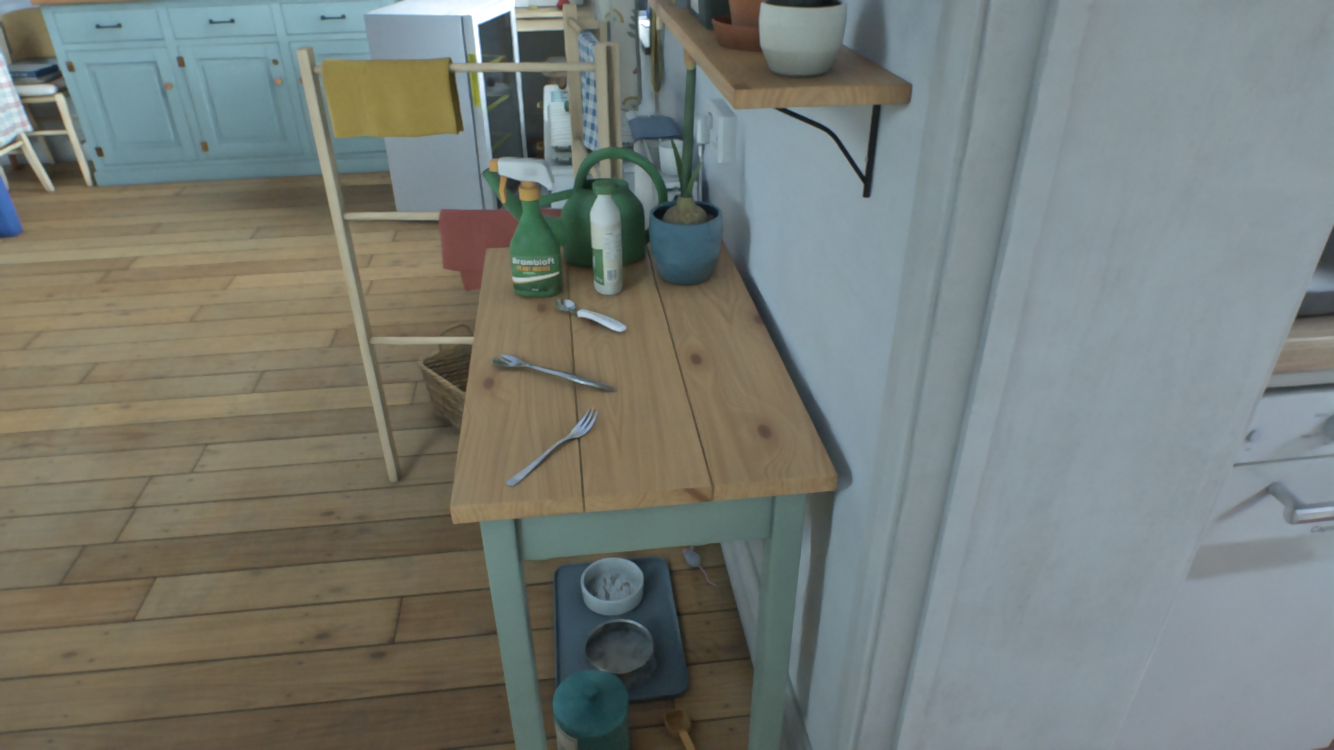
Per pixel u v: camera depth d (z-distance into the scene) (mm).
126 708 1552
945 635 968
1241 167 706
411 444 2268
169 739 1496
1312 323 890
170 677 1613
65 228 3679
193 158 4173
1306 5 641
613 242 1345
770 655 1173
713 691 1582
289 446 2263
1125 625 1002
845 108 942
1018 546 908
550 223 1469
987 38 624
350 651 1667
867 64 830
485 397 1129
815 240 1093
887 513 872
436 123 1661
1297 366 878
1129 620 998
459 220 1763
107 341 2780
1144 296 761
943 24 660
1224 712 1246
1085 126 670
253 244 3493
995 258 721
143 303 3023
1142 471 874
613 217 1327
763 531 1065
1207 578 1080
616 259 1364
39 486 2120
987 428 802
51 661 1644
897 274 828
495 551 1014
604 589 1792
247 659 1650
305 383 2542
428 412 2401
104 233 3621
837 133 976
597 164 2867
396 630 1718
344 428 2335
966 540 876
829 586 1142
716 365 1197
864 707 1026
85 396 2487
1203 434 858
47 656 1655
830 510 1112
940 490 851
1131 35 636
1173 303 769
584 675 1431
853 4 892
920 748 1077
